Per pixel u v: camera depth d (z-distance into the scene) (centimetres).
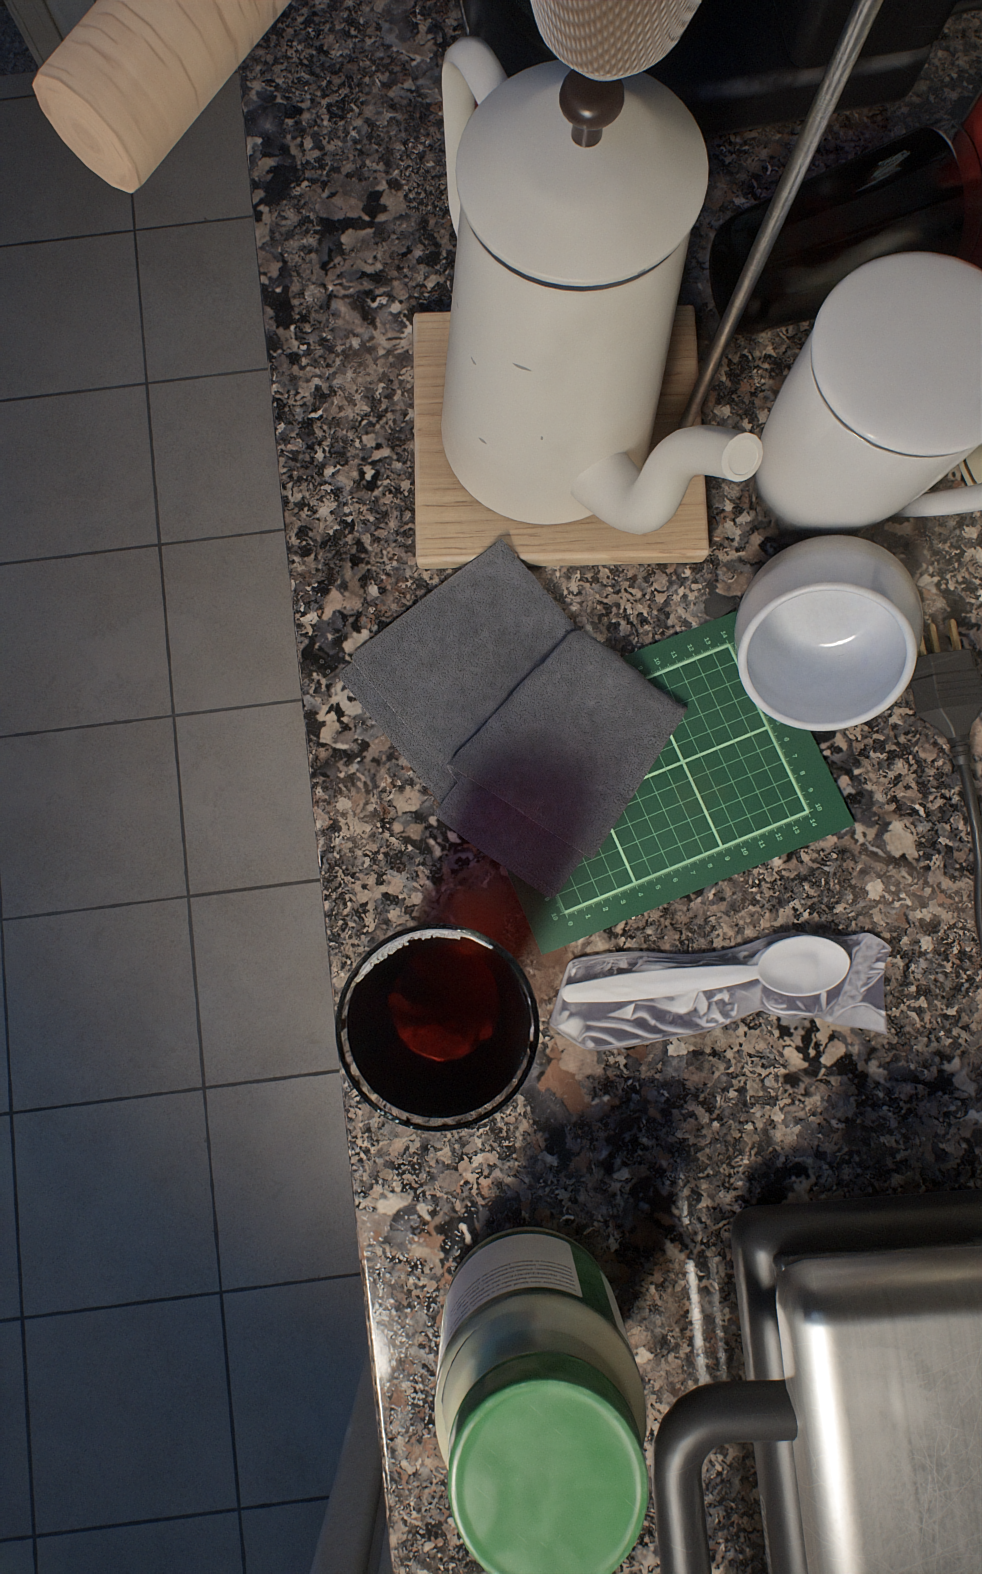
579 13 22.2
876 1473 31.1
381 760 45.5
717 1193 42.4
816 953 43.6
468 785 43.7
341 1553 75.1
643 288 30.8
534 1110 43.0
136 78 12.1
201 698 138.2
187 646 139.4
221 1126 129.1
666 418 46.6
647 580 46.8
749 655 43.6
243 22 12.8
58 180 151.3
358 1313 125.4
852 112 50.7
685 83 46.5
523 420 37.4
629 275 29.4
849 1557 30.9
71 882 134.2
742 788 44.9
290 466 47.8
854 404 33.2
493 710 45.0
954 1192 40.2
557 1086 43.1
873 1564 30.7
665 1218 42.2
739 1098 43.0
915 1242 37.8
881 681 41.6
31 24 145.3
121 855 134.8
